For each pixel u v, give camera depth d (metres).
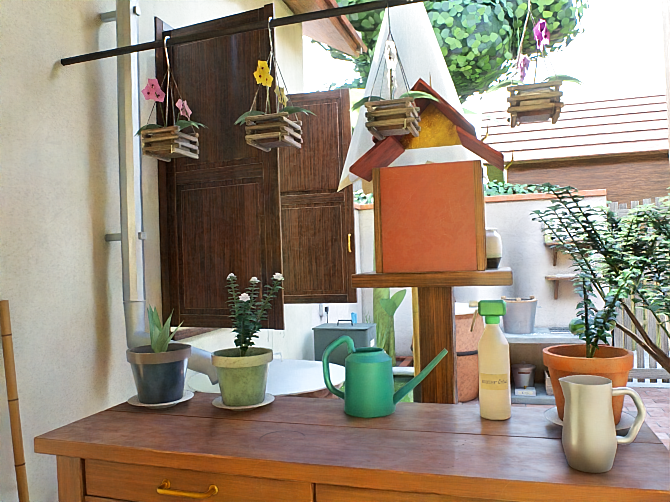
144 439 1.123
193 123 1.488
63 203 1.620
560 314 4.471
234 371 1.287
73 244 1.654
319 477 0.956
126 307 1.739
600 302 4.379
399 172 1.508
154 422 1.243
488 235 1.636
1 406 1.389
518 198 4.545
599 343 3.883
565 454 0.915
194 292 2.076
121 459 1.082
